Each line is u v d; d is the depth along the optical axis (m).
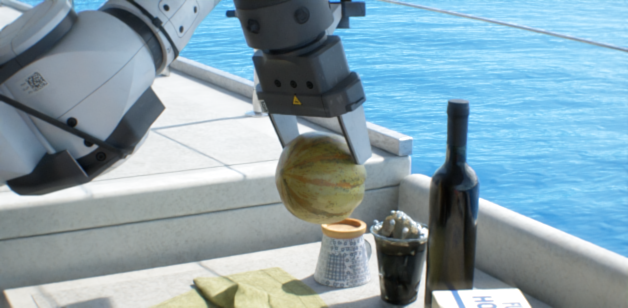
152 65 0.713
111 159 0.710
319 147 0.919
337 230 1.485
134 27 0.699
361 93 0.897
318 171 0.908
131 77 0.693
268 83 0.924
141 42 0.701
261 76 0.925
